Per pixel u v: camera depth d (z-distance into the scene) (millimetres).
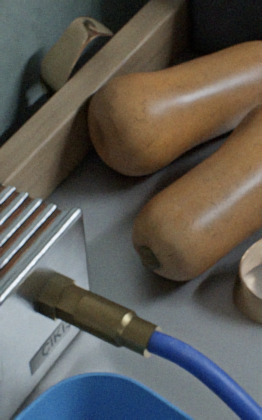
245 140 522
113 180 577
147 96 541
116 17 680
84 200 566
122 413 440
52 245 438
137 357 489
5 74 585
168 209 495
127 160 547
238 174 507
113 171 582
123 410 439
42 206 460
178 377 480
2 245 444
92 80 578
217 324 502
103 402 439
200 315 506
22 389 465
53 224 450
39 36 602
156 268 504
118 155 547
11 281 422
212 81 561
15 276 424
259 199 508
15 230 449
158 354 429
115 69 586
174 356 425
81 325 439
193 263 494
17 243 443
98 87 575
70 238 451
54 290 444
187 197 499
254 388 474
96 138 564
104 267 531
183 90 553
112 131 541
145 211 503
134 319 433
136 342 429
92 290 520
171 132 546
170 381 479
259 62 576
